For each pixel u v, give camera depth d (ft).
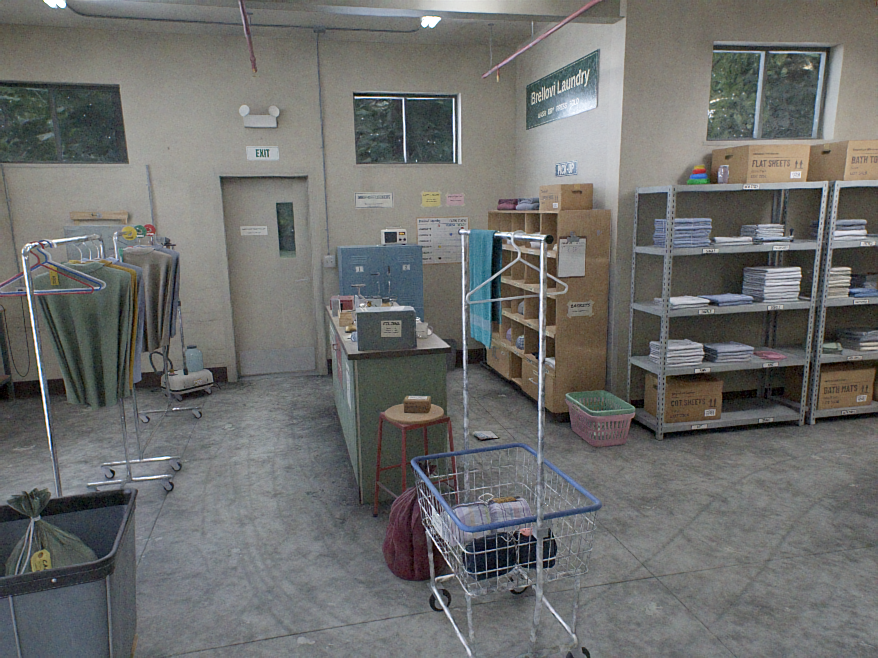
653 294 16.500
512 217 19.002
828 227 15.505
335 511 12.240
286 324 22.213
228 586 9.919
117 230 19.872
